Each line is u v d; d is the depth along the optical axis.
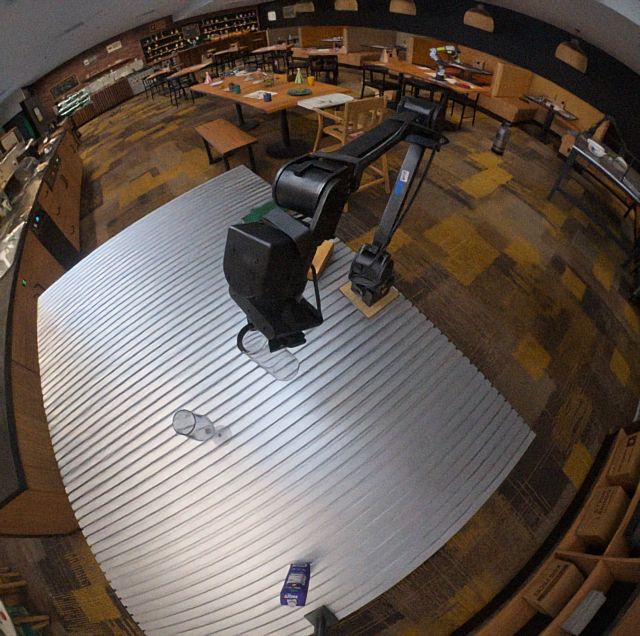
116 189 2.818
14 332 0.812
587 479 0.994
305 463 0.642
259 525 0.555
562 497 1.009
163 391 0.736
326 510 0.577
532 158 2.861
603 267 1.836
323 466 0.636
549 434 1.227
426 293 1.766
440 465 0.602
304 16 6.429
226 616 0.420
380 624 0.813
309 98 1.938
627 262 1.739
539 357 1.479
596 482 0.866
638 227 1.987
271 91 2.149
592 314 1.594
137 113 4.924
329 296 0.881
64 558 0.884
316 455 0.651
